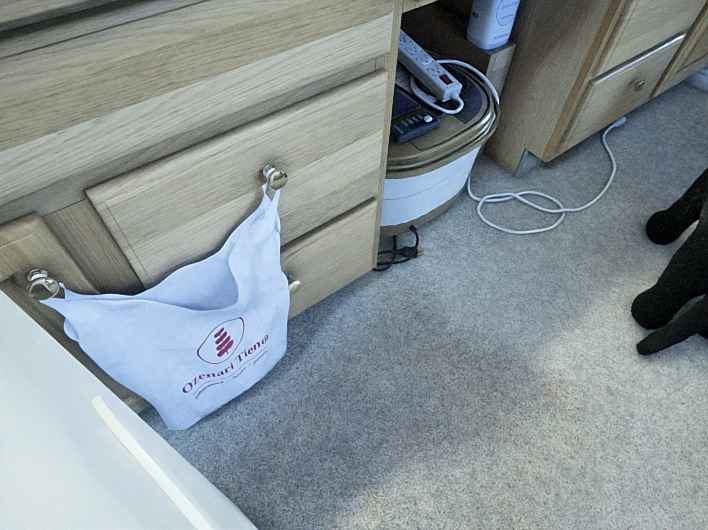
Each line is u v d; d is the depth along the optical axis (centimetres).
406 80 109.0
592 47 100.1
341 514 82.4
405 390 96.4
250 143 55.1
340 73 59.0
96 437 12.1
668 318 101.7
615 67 110.1
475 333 104.8
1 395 8.7
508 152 133.9
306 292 87.2
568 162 140.8
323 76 55.5
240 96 49.9
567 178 136.4
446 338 103.9
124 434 15.7
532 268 116.2
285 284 73.9
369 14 53.2
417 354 101.4
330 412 93.4
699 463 88.6
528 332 105.2
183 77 44.6
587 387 97.5
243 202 60.9
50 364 16.5
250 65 48.2
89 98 40.6
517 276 114.6
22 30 35.4
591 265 117.1
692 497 85.0
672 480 86.7
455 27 118.5
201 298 67.6
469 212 127.5
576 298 111.0
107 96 41.4
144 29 39.6
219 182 56.1
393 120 99.9
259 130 55.0
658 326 103.6
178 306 65.5
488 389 96.8
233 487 84.7
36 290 46.9
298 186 65.6
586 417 93.6
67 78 38.5
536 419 93.2
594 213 128.0
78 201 48.5
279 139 57.5
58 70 37.7
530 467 87.7
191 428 91.0
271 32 47.1
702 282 93.2
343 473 86.5
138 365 63.7
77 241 51.6
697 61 142.8
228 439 89.9
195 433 90.4
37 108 38.6
